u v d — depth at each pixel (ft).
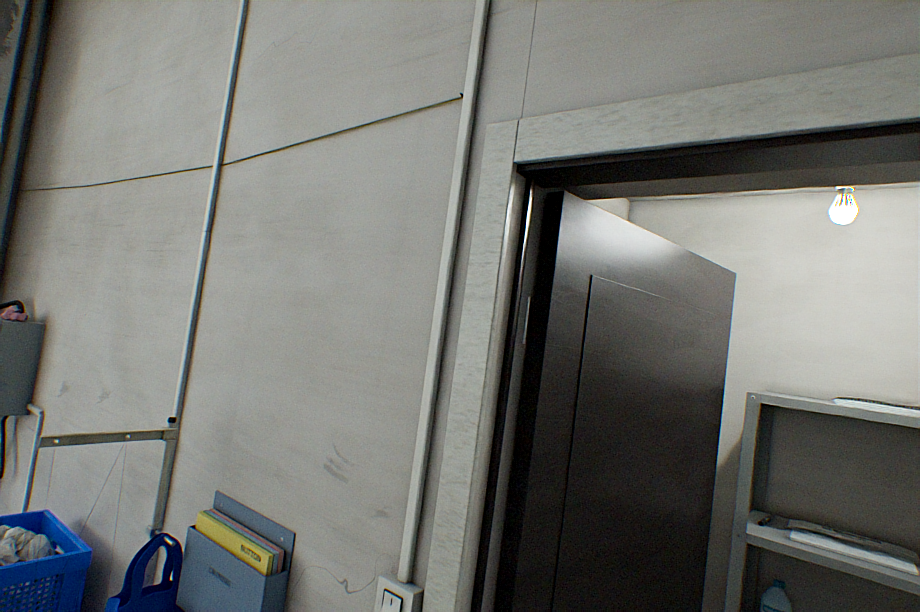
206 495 4.602
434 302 3.333
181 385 5.024
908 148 2.147
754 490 5.928
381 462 3.429
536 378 3.228
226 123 5.191
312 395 3.925
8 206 9.217
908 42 2.061
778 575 5.732
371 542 3.393
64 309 7.304
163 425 5.218
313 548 3.709
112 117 7.140
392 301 3.555
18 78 9.227
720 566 6.069
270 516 4.039
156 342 5.533
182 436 4.972
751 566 5.854
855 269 5.670
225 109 5.184
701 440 4.801
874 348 5.490
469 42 3.437
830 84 2.154
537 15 3.140
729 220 6.480
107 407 6.054
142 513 5.245
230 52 5.372
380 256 3.680
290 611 3.768
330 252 4.012
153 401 5.406
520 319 3.259
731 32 2.463
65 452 6.630
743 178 2.894
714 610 6.049
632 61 2.741
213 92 5.482
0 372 7.314
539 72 3.079
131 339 5.903
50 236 8.075
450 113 3.457
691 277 4.528
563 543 3.424
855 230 5.714
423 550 3.140
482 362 2.996
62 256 7.631
